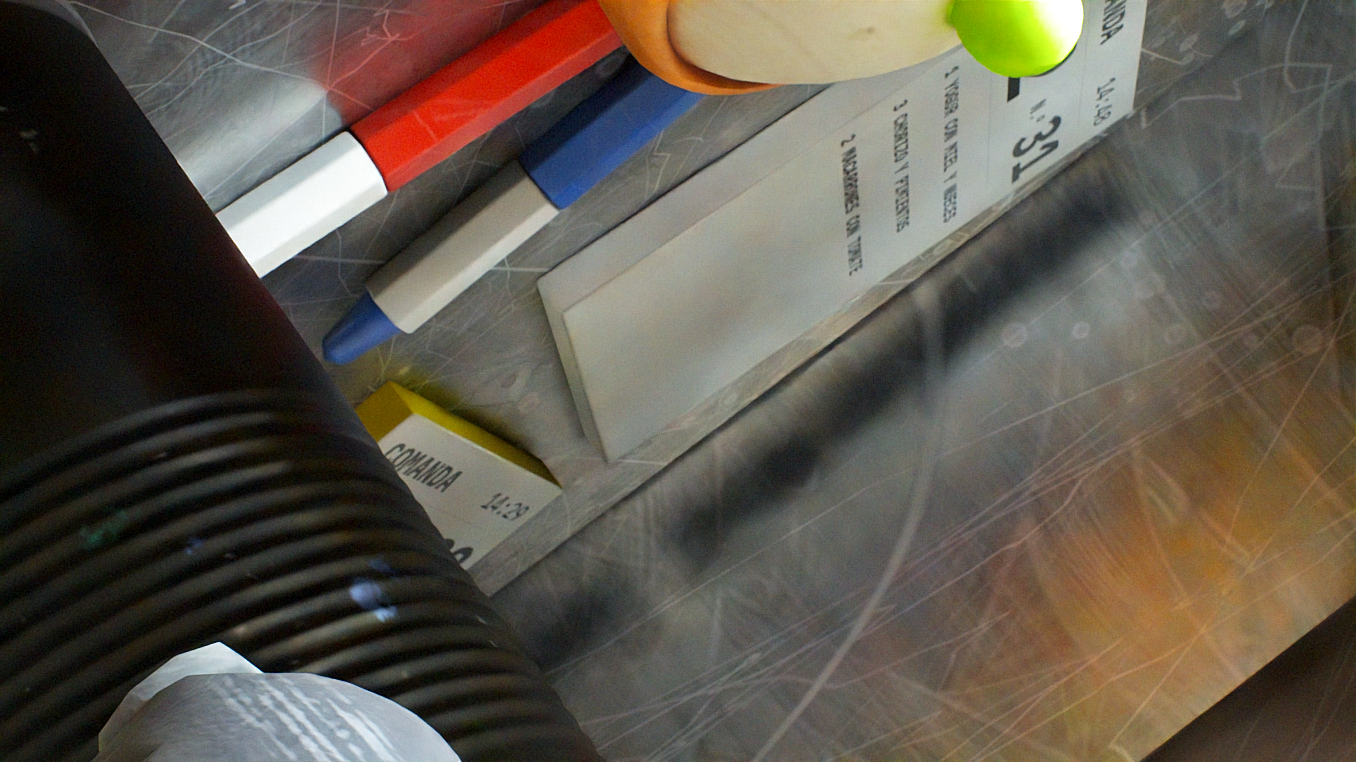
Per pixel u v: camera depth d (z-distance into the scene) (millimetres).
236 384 343
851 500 674
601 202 545
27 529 320
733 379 635
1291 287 668
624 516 682
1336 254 668
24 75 360
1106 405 669
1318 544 651
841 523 673
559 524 669
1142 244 678
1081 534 662
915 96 570
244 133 447
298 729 116
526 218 505
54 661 313
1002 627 659
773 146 561
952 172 615
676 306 582
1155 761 498
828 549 671
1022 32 337
